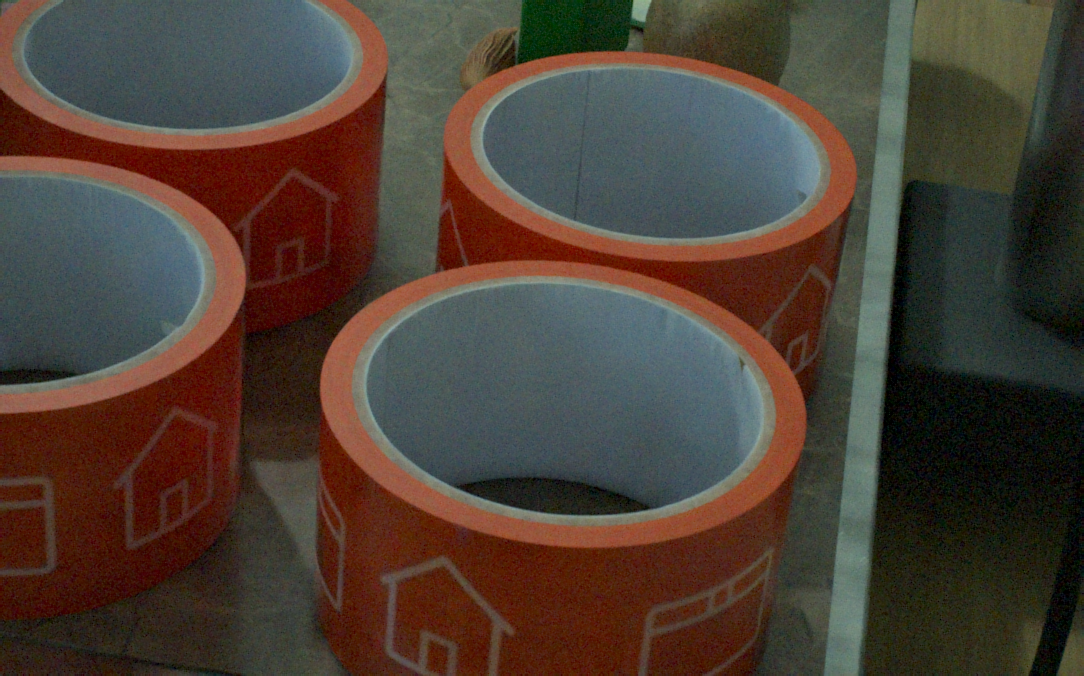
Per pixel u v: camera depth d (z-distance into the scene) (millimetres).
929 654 609
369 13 701
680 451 506
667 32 631
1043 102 626
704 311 493
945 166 818
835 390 562
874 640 612
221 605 482
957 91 864
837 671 483
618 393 509
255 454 524
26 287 529
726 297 516
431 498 434
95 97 605
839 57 703
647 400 506
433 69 676
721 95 576
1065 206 630
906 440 639
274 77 609
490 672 445
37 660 466
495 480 523
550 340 504
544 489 522
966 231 685
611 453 518
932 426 635
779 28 639
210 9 604
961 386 627
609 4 667
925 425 635
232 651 471
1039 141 630
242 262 493
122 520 469
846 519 524
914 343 635
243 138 535
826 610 497
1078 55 610
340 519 454
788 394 471
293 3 595
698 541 434
